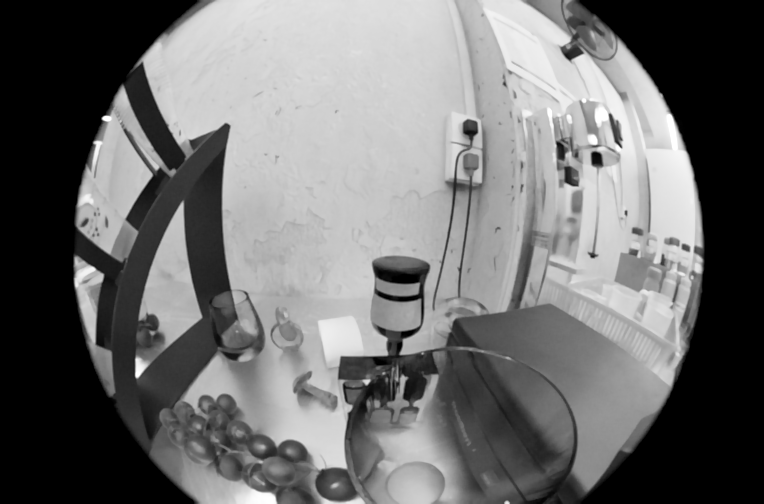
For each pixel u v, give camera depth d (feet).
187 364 0.440
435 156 1.297
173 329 0.602
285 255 1.340
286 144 1.148
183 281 1.245
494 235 1.223
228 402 0.354
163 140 0.262
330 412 0.507
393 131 1.222
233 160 1.100
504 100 0.882
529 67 0.723
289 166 1.193
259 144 1.110
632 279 0.973
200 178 0.656
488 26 0.626
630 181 1.727
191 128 0.897
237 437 0.243
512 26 0.569
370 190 1.308
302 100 1.068
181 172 0.398
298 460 0.257
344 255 1.394
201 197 0.683
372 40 0.963
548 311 0.563
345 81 1.071
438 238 1.452
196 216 0.700
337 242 1.366
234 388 0.473
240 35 0.623
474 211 1.435
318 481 0.195
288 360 0.736
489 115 1.099
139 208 0.316
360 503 0.174
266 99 1.011
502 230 1.131
